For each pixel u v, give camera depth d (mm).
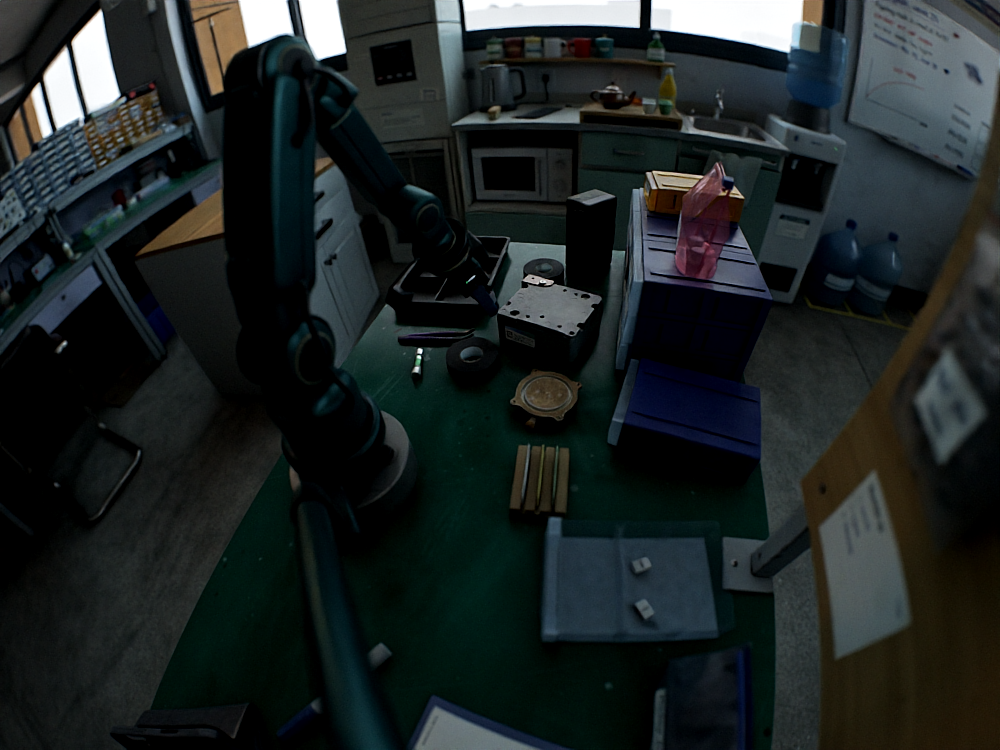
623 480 460
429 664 336
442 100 1635
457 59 1625
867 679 148
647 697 302
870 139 1398
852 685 158
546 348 599
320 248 1528
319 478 379
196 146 2154
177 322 1385
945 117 1067
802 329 1784
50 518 1236
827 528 240
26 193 1135
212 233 1109
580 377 576
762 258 1780
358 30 1415
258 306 278
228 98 218
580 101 1762
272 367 295
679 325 494
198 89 1949
